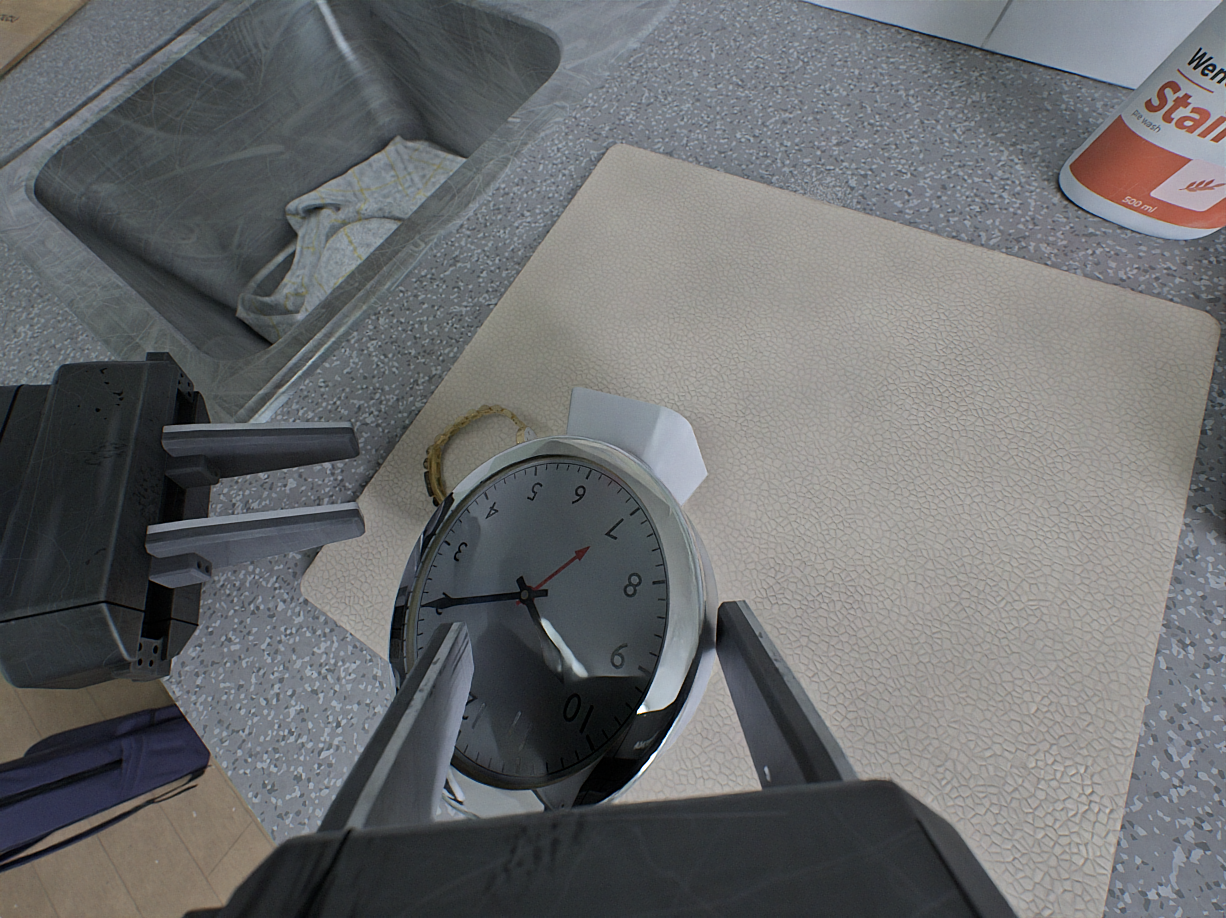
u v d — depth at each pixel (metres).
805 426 0.202
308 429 0.173
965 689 0.162
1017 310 0.209
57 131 0.360
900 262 0.225
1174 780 0.149
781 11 0.307
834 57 0.285
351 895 0.050
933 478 0.188
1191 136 0.182
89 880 0.974
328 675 0.194
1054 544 0.174
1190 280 0.207
